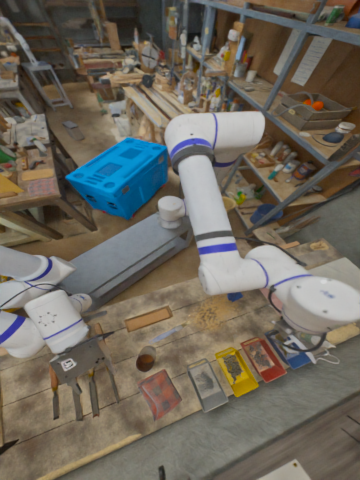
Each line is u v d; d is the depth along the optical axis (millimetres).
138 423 603
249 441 456
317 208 1526
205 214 391
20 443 571
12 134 1704
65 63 4611
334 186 1321
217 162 569
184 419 607
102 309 806
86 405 625
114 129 3392
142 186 1835
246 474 365
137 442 573
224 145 481
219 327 775
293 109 1146
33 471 540
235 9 1368
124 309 808
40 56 4395
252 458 392
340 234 1388
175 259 1857
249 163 1657
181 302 831
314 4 837
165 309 782
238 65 1682
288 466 355
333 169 955
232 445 460
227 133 452
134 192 1785
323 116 1064
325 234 1511
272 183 1501
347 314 242
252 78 1648
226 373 683
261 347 734
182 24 2255
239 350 729
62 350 415
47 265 725
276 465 364
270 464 369
